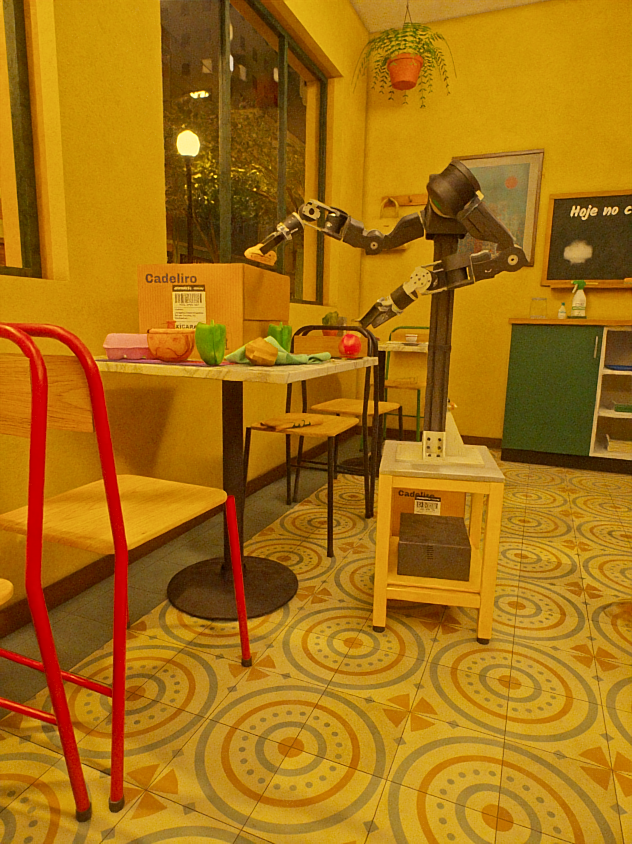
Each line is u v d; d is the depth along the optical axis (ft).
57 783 3.301
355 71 11.621
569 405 10.590
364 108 12.355
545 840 3.001
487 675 4.408
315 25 9.602
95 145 5.285
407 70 10.719
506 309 12.027
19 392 2.647
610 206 10.939
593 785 3.369
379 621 4.951
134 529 3.390
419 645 4.799
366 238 5.340
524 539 7.244
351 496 8.886
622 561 6.626
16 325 2.847
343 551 6.740
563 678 4.390
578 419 10.569
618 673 4.470
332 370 4.719
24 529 3.371
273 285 5.544
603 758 3.583
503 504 8.651
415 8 11.181
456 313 12.445
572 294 11.487
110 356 4.624
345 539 7.117
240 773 3.403
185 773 3.393
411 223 5.265
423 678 4.354
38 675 4.290
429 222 4.613
